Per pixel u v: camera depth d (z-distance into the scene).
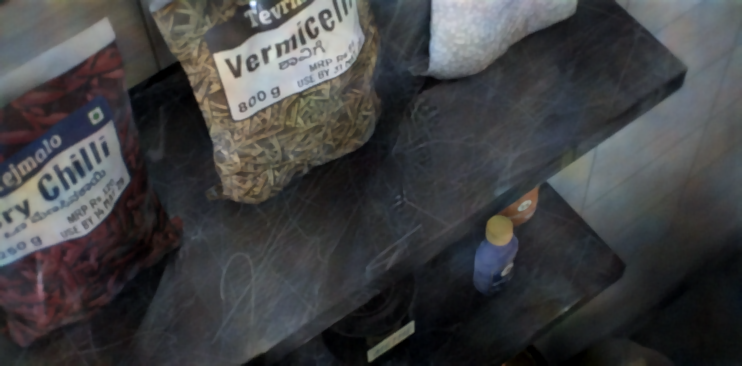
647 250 2.225
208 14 0.697
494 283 1.208
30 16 0.796
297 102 0.797
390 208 0.877
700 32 1.595
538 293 1.231
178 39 0.703
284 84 0.779
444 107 0.926
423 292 1.238
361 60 0.819
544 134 0.908
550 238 1.267
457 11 0.866
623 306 2.421
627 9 1.392
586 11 0.975
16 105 0.651
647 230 2.126
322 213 0.877
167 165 0.907
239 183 0.852
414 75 0.944
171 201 0.889
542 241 1.265
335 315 0.850
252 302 0.839
